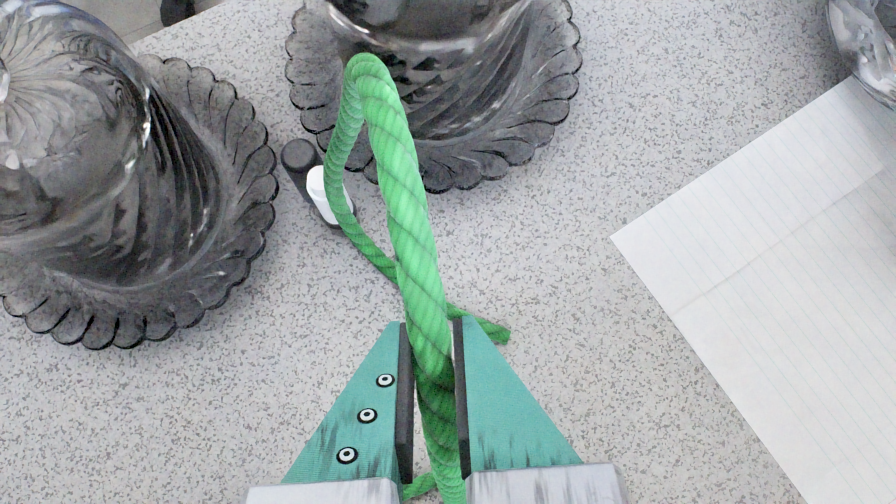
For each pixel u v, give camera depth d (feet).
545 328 1.231
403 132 0.458
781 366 1.207
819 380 1.200
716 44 1.362
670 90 1.340
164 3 4.559
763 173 1.294
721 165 1.299
